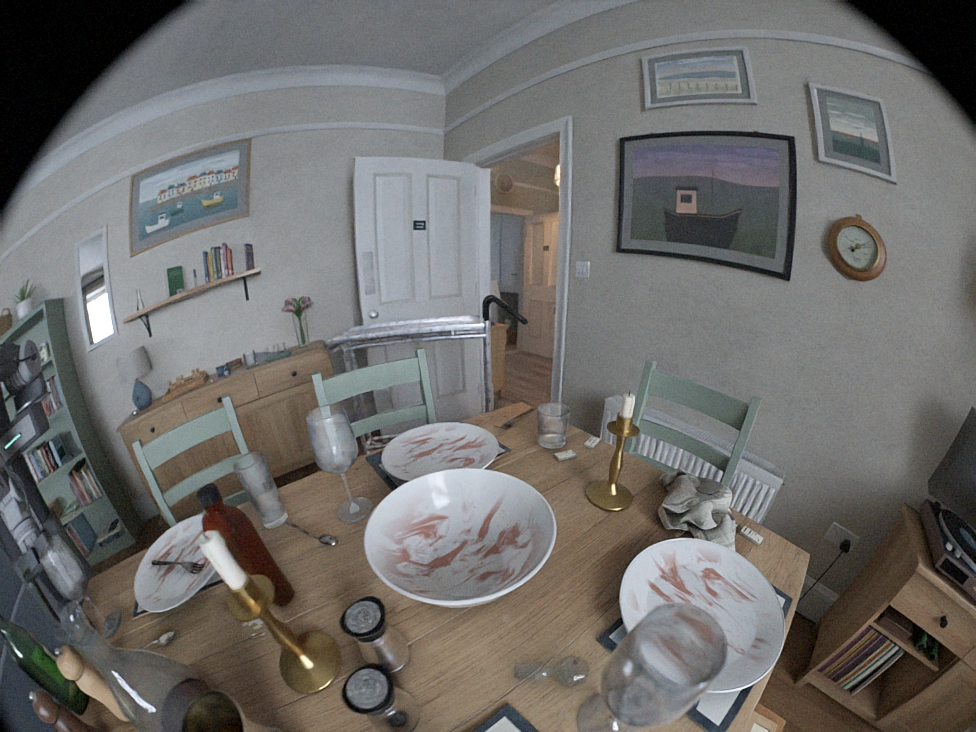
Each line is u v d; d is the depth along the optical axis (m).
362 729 0.270
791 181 0.553
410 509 0.501
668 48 0.462
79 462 0.829
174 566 0.395
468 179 1.653
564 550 0.522
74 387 0.684
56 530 0.256
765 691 0.824
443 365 2.302
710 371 1.180
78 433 0.738
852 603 0.730
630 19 0.411
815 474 0.939
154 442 0.566
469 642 0.383
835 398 0.794
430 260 1.854
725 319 1.039
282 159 1.120
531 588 0.459
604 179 1.113
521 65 0.938
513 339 5.066
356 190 1.312
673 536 0.543
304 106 0.936
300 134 1.074
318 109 1.013
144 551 0.413
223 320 1.453
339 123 1.169
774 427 1.036
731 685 0.284
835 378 0.771
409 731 0.261
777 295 0.834
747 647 0.335
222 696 0.184
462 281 2.056
